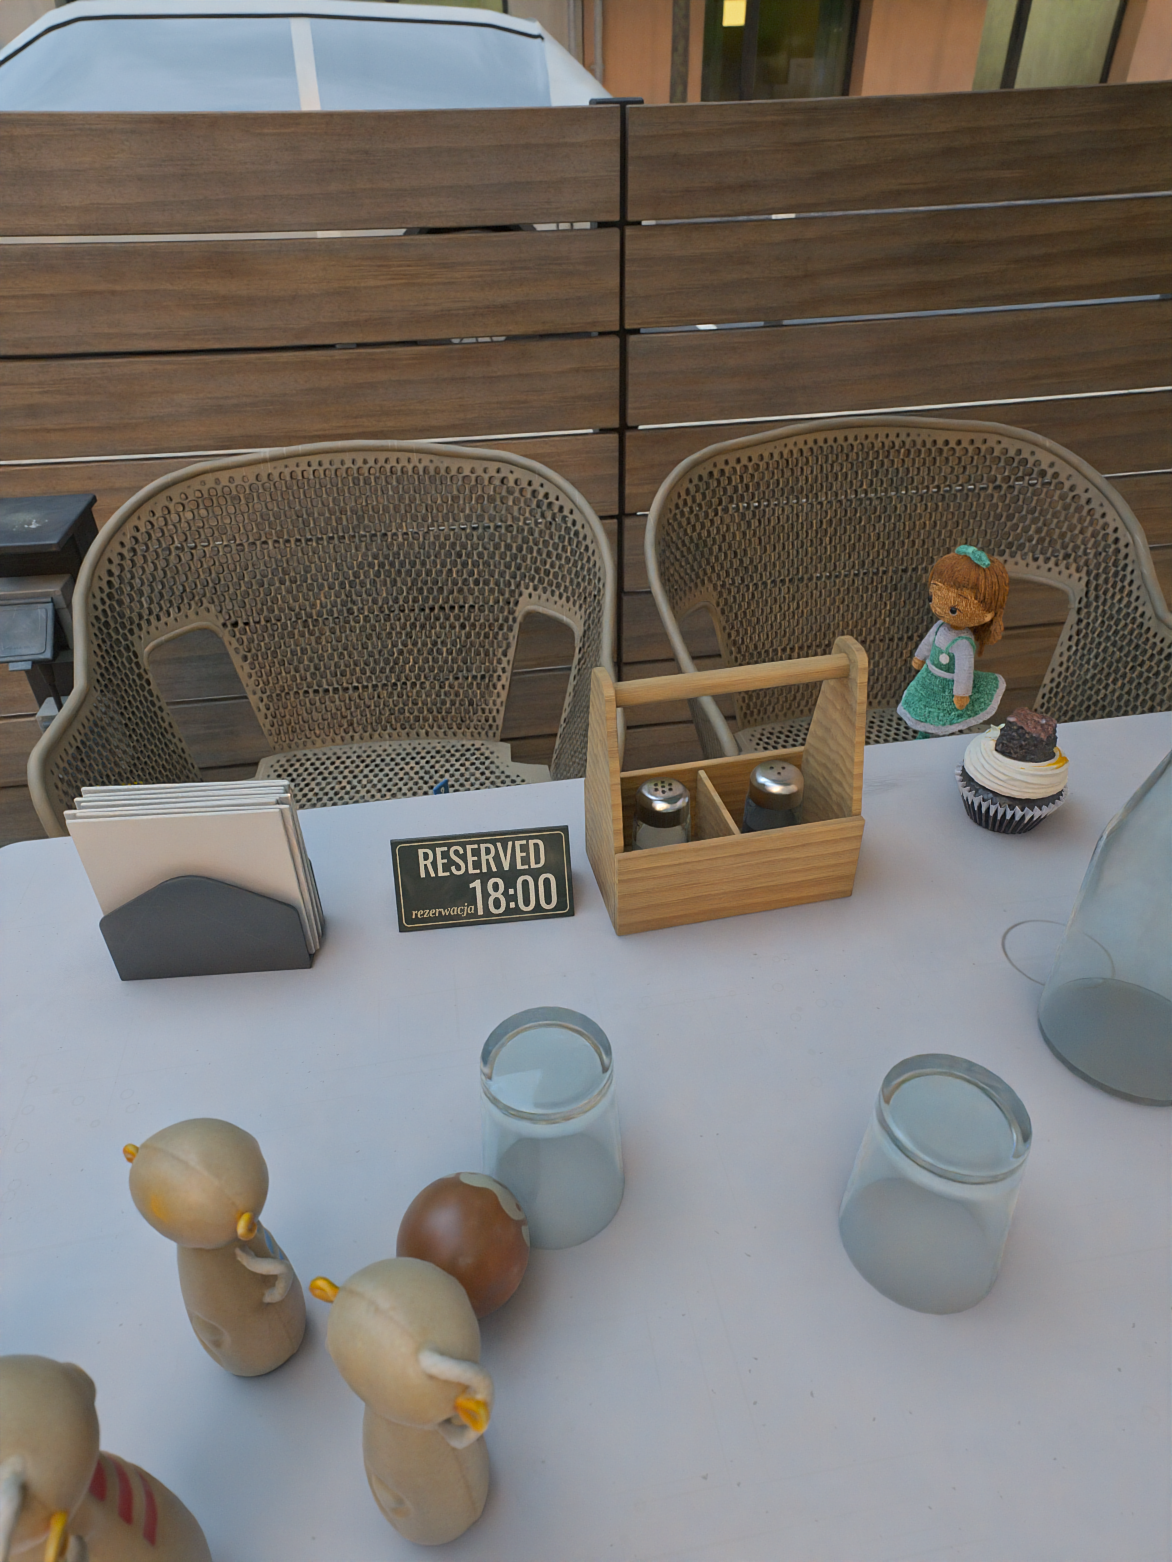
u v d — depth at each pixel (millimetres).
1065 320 1429
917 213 1321
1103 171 1327
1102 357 1469
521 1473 401
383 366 1323
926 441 1263
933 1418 414
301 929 613
